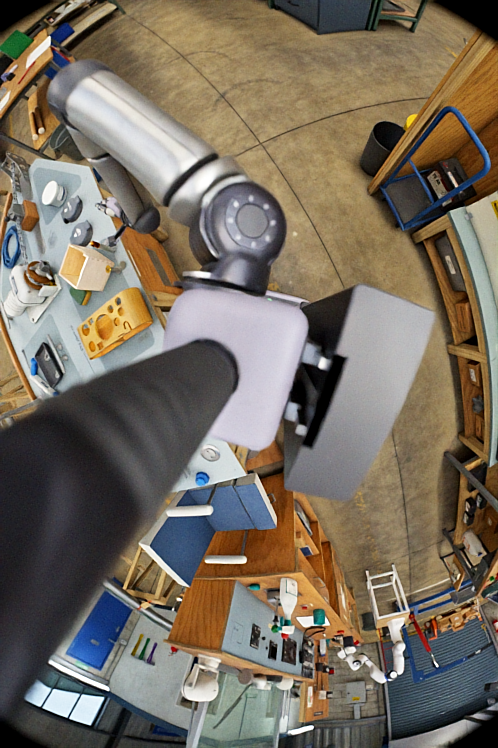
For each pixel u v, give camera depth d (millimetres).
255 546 1083
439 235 929
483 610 2083
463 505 1267
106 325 721
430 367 1270
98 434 53
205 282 204
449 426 1352
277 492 1453
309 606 931
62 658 1466
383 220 1064
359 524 1783
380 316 160
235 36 629
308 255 1231
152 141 132
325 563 1586
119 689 1531
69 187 586
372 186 948
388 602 2273
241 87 872
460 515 1301
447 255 897
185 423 91
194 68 819
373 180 904
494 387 840
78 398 56
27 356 881
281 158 1051
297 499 1686
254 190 173
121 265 651
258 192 175
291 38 589
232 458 800
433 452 1438
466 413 1201
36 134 900
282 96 867
